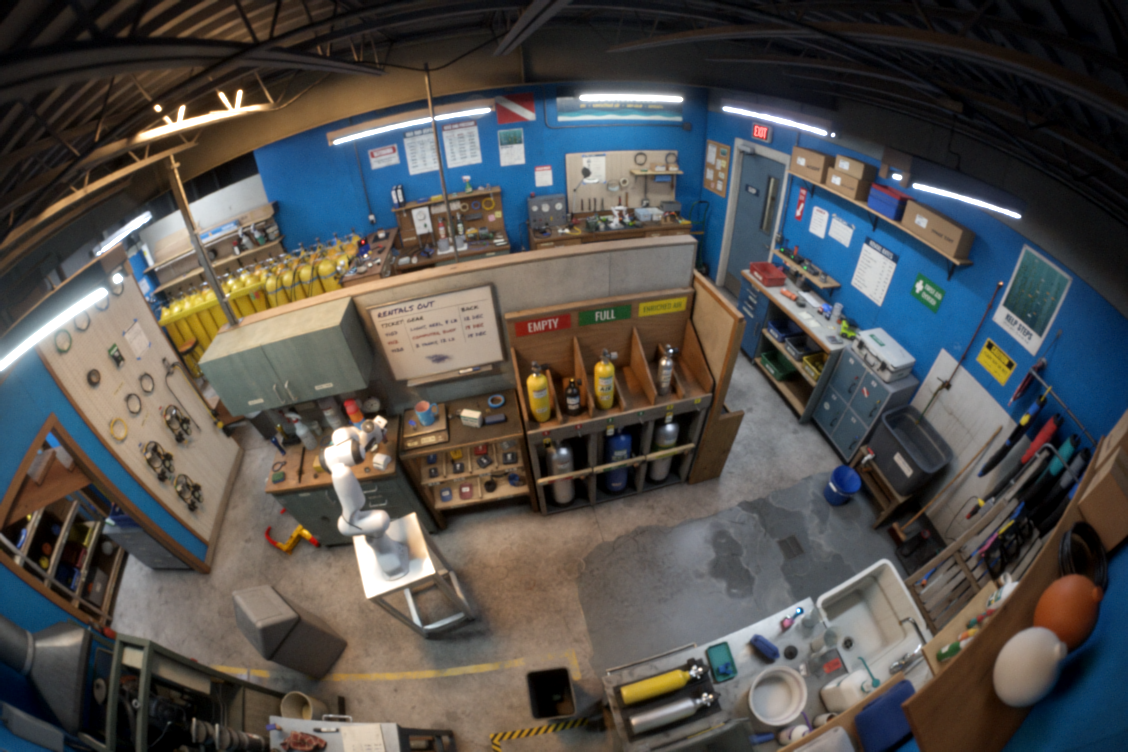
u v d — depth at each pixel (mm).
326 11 936
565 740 1752
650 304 2409
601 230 4813
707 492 3039
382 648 2160
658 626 2280
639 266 2281
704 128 4638
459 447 2321
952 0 414
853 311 3135
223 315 4151
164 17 349
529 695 1701
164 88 820
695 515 2894
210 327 4142
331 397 2285
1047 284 1204
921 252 2220
